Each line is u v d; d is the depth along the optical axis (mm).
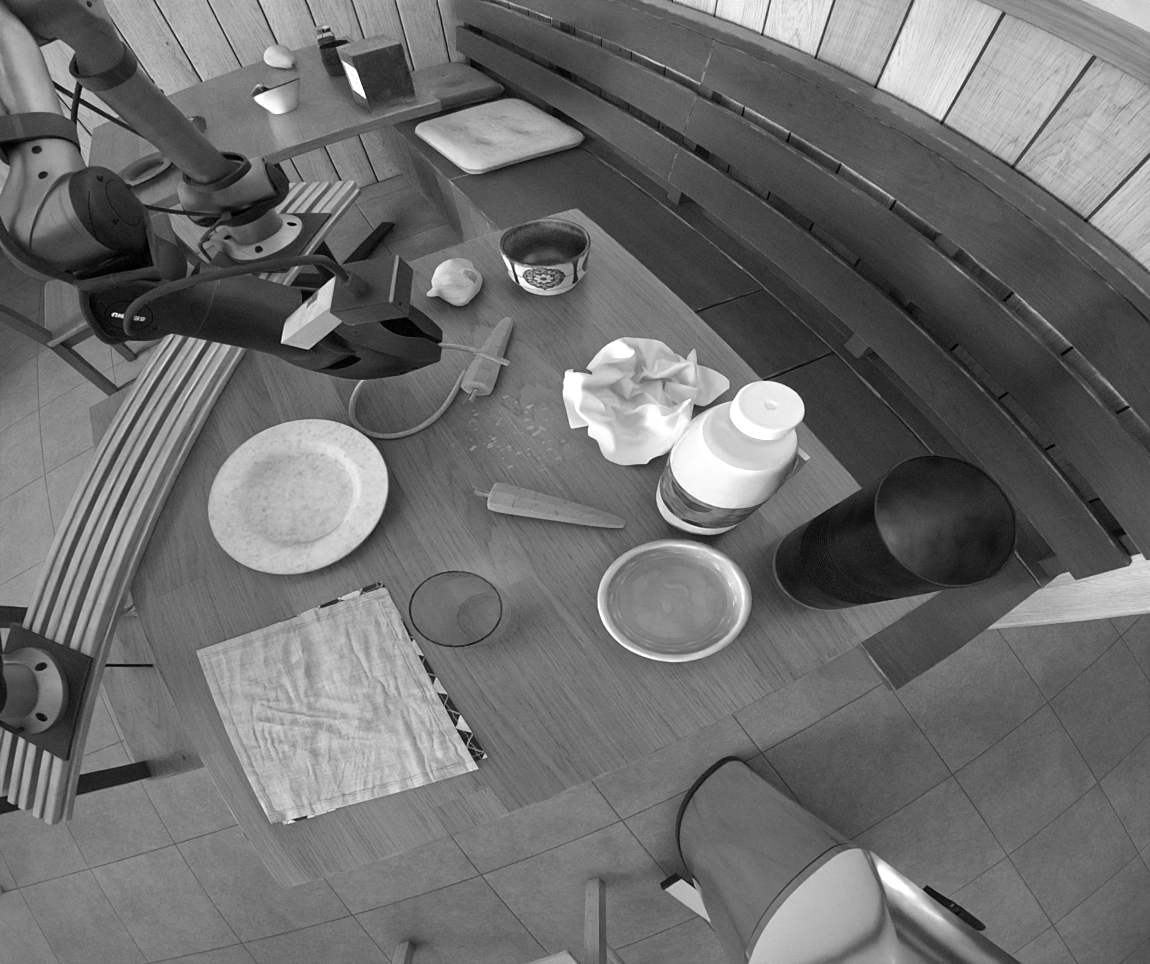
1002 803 991
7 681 352
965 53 439
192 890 909
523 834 1005
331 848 391
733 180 886
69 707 397
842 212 743
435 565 493
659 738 435
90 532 473
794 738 1080
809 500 515
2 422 1406
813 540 400
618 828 1011
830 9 524
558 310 602
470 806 411
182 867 931
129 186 244
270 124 812
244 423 551
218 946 851
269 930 882
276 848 388
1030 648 1136
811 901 464
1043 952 812
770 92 692
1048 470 674
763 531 504
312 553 479
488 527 507
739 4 624
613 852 989
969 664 1129
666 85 845
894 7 454
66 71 836
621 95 956
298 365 420
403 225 1666
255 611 475
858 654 839
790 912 462
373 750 427
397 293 301
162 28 872
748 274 1009
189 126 375
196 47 973
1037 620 935
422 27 1226
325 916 908
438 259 638
